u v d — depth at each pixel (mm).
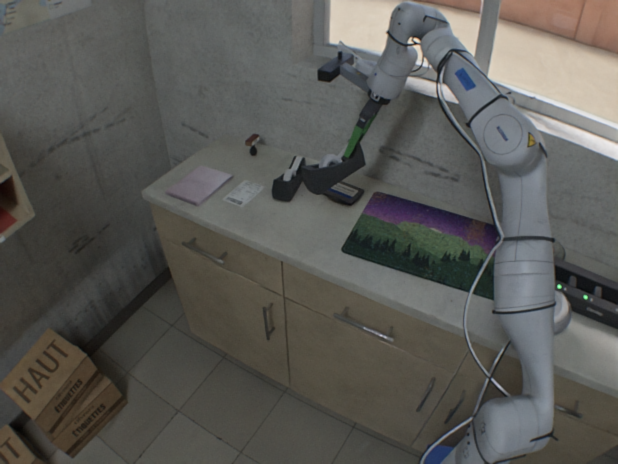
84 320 1682
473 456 544
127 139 1586
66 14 1093
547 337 492
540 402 493
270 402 1648
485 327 880
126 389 1654
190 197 1213
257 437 1527
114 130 1506
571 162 939
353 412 1445
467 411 1081
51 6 1030
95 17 1200
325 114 1277
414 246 1075
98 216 1587
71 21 1123
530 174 563
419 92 1072
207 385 1698
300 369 1440
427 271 1008
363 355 1173
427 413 1194
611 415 790
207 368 1762
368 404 1346
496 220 544
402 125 1160
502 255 539
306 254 1057
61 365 1322
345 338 1166
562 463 1001
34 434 1426
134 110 1559
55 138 1267
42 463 1259
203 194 1224
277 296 1219
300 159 1279
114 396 1511
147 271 1986
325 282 1057
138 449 1447
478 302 935
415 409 1214
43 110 1176
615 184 894
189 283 1493
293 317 1244
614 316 831
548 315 495
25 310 1359
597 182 923
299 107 1311
